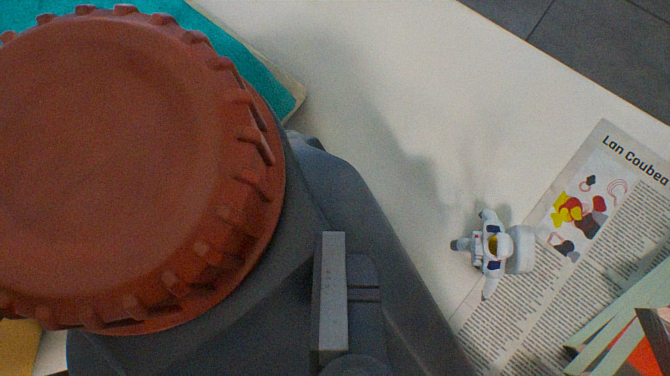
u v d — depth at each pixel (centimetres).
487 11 130.2
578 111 46.8
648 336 34.4
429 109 47.2
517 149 46.2
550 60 47.9
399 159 46.2
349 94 47.6
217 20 48.4
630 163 45.6
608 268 43.7
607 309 42.5
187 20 42.1
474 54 48.2
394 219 45.1
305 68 48.3
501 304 43.3
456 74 47.8
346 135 46.8
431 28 48.9
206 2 50.0
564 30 128.6
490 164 45.9
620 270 43.6
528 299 43.3
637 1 129.8
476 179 45.7
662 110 123.6
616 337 37.4
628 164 45.5
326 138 46.8
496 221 36.5
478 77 47.7
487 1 130.8
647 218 44.5
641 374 34.3
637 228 44.3
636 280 43.4
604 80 125.6
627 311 39.3
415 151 46.3
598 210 44.7
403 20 49.1
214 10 49.8
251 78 41.0
